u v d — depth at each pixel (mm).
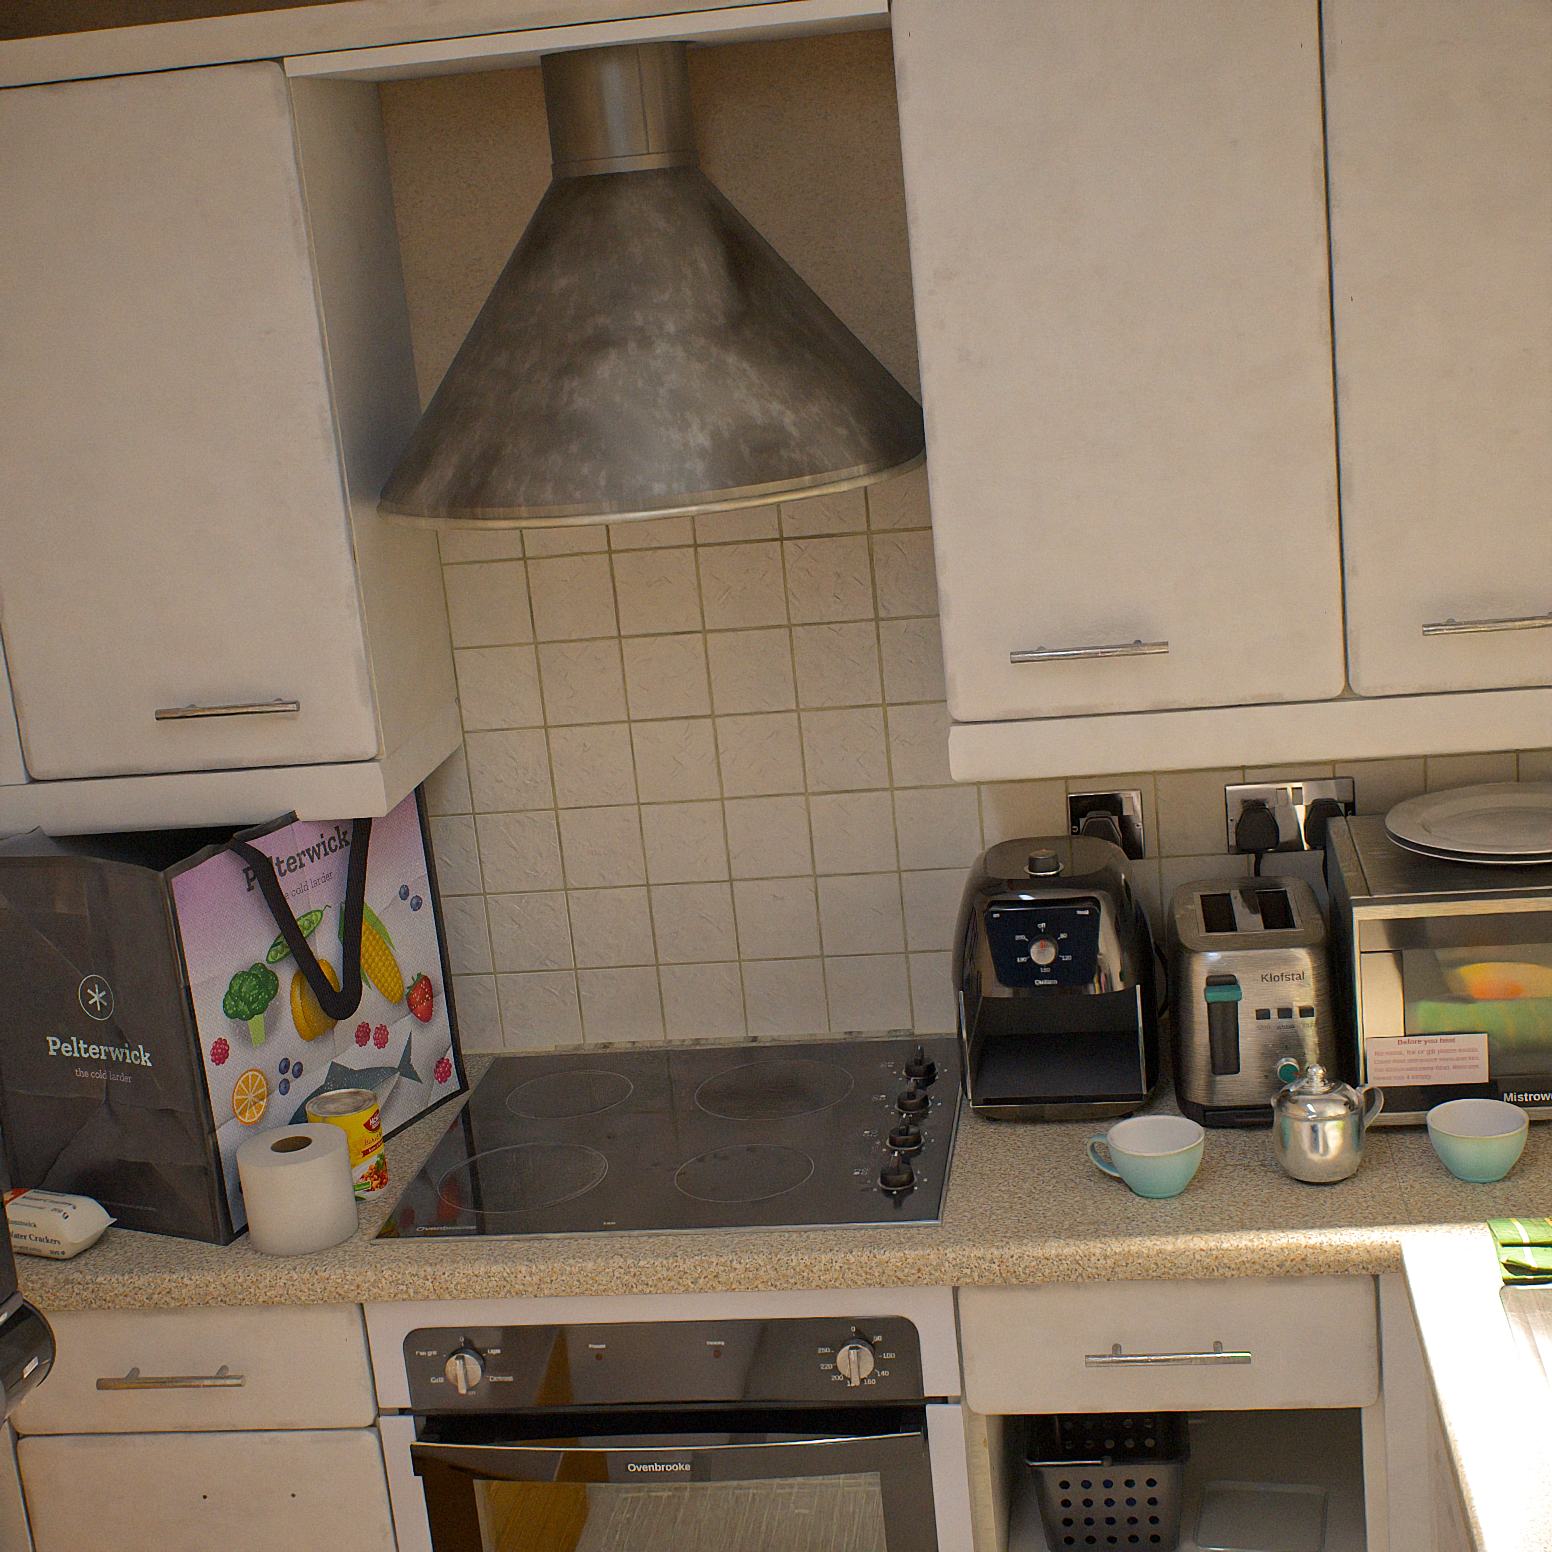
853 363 2523
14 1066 2594
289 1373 2486
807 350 2454
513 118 2707
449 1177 2605
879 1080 2757
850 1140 2598
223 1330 2484
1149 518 2408
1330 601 2406
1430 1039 2451
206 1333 2487
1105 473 2403
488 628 2854
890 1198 2444
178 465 2527
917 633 2787
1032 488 2416
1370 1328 2319
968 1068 2606
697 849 2888
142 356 2502
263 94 2417
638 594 2819
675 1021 2949
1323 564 2397
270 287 2466
